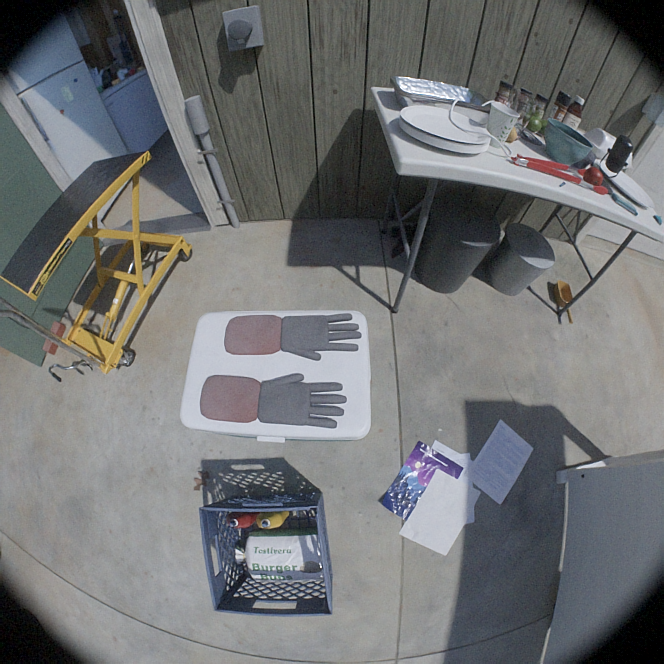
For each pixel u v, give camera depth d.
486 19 0.439
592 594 0.364
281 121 0.913
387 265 1.278
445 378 1.026
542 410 0.941
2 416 0.878
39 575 0.501
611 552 0.389
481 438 0.912
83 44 1.037
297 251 1.326
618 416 0.879
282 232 1.390
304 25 0.549
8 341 0.794
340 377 0.642
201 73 0.671
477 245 0.866
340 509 0.822
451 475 0.856
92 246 1.336
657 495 0.318
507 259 1.051
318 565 0.640
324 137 0.989
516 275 1.058
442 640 0.536
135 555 0.685
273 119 0.902
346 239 1.358
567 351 1.056
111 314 1.055
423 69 0.683
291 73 0.724
